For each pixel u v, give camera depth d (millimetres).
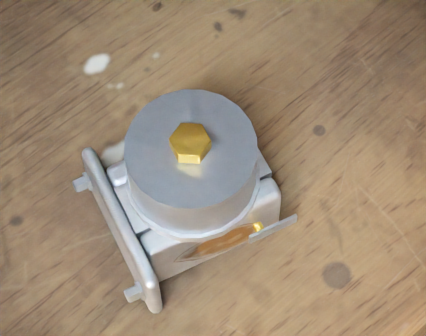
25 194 454
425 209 448
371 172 457
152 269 404
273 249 441
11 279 436
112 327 426
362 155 461
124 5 499
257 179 414
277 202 419
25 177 458
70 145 465
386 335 423
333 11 496
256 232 423
